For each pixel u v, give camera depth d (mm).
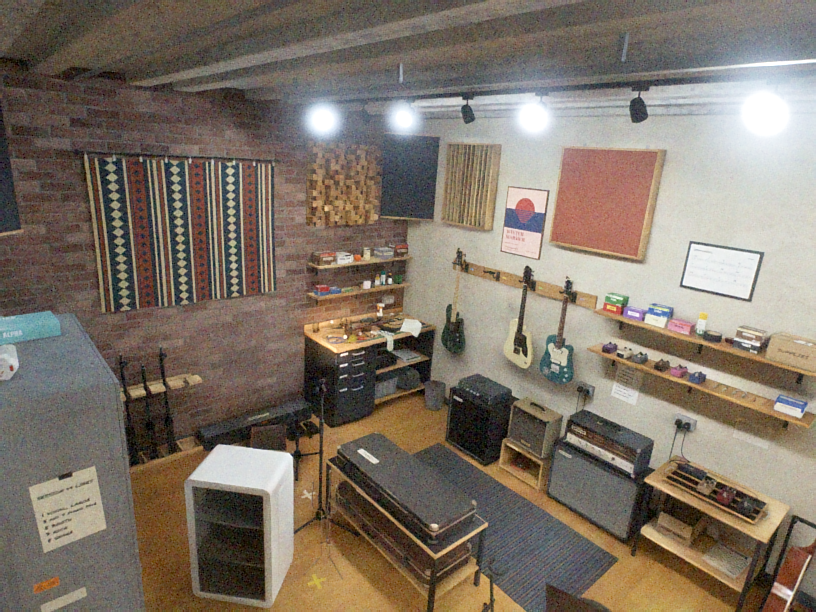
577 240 4178
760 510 3242
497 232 4917
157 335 4372
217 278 4555
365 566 3492
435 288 5702
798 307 3189
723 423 3621
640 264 3906
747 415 3496
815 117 2992
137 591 2216
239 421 4930
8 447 1755
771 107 1862
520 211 4658
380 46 2048
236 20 1517
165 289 4270
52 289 3785
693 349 3702
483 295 5173
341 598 3231
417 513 3109
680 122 3547
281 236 4891
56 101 3511
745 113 3183
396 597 3263
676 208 3650
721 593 3453
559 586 3420
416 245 5839
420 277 5868
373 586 3335
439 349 5800
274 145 4607
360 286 5575
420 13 1414
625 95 2810
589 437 3979
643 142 3757
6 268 3575
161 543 3580
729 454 3621
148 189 3991
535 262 4635
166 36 2290
